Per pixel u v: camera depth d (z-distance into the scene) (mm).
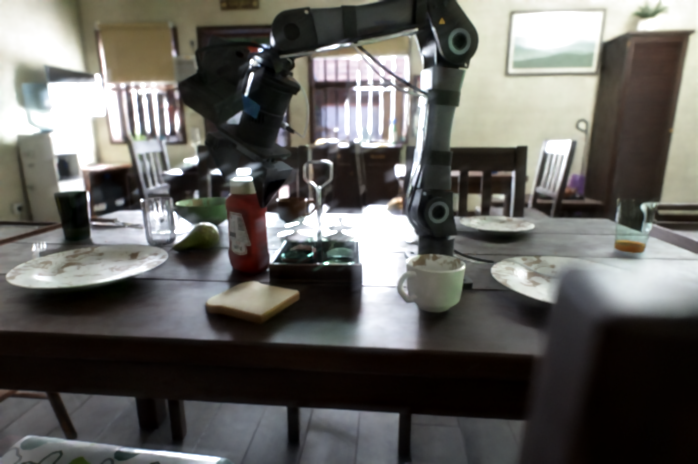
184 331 517
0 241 948
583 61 4082
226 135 635
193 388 556
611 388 116
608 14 3975
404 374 480
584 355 121
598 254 841
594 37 4024
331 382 534
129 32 4425
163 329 523
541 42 4077
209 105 494
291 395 544
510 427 1406
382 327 527
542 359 151
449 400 524
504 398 516
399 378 523
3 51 3577
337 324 535
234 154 693
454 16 610
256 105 588
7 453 695
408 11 604
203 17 4329
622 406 118
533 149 4332
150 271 742
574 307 128
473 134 4352
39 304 600
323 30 585
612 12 3968
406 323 538
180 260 806
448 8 605
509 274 663
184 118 4591
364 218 1199
